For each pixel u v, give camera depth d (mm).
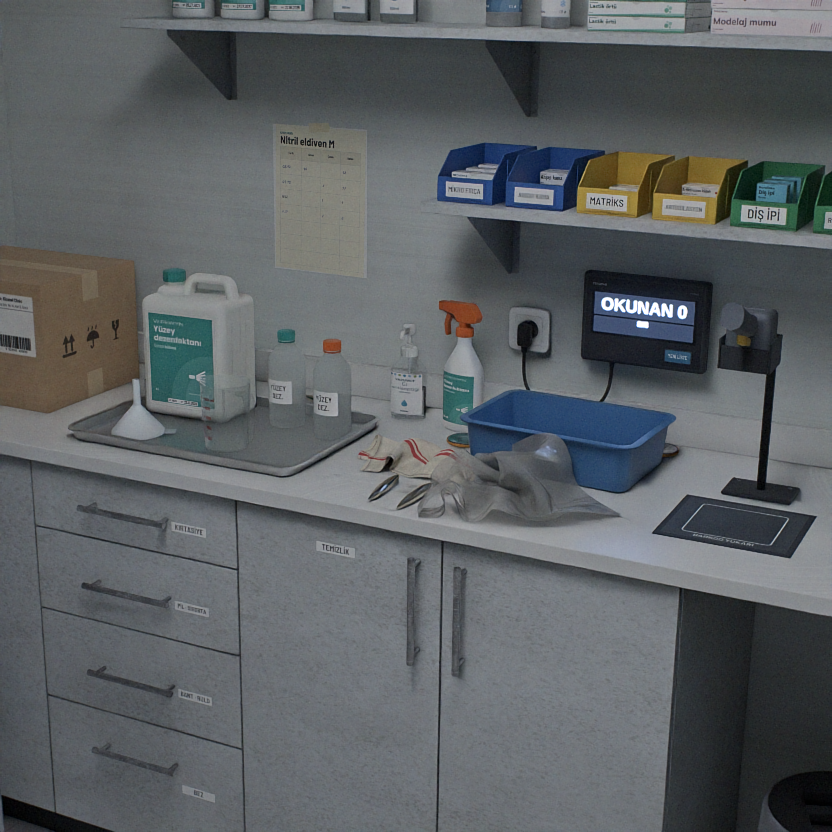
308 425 2783
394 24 2551
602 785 2312
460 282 2834
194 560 2576
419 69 2755
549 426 2698
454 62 2719
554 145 2673
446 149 2773
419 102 2772
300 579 2476
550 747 2337
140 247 3161
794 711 2754
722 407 2660
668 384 2696
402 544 2363
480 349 2853
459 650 2367
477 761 2409
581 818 2346
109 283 2957
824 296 2524
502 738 2375
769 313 2179
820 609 2049
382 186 2856
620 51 2572
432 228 2830
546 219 2429
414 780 2479
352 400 2958
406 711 2448
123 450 2629
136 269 3182
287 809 2627
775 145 2494
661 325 2603
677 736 2280
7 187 3265
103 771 2816
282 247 2996
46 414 2836
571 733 2312
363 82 2815
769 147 2499
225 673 2608
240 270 3059
